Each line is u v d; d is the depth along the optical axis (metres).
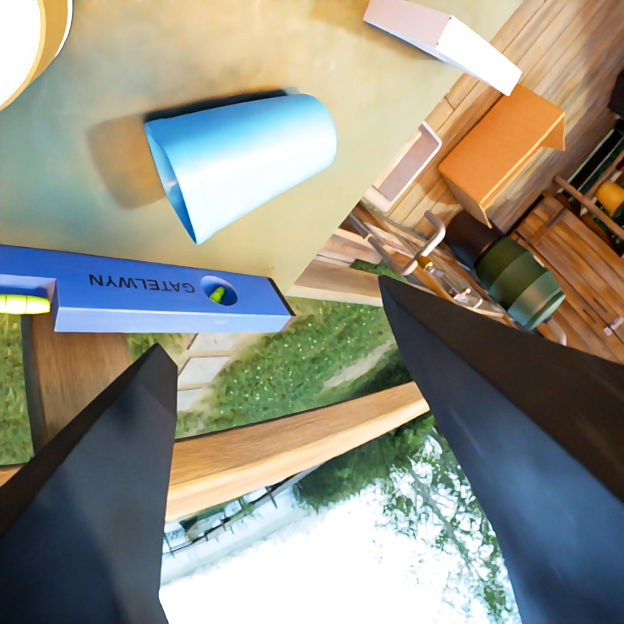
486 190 1.431
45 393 0.172
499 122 1.408
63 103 0.140
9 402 1.929
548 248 2.536
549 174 2.402
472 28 0.223
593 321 2.275
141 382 0.071
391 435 6.321
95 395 0.194
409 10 0.157
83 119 0.153
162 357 0.084
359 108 0.241
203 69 0.167
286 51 0.182
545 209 2.553
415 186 1.637
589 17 1.212
